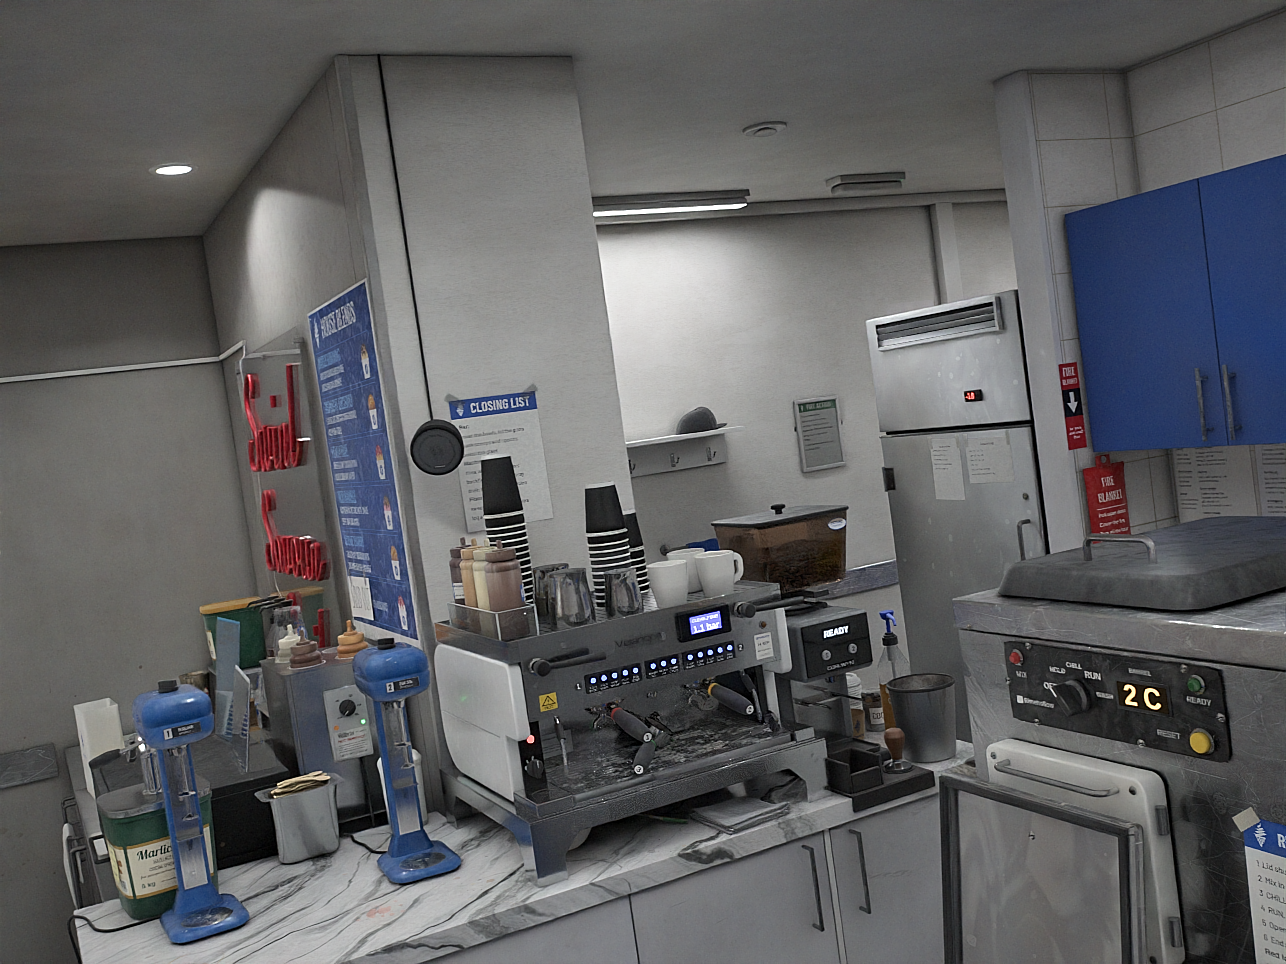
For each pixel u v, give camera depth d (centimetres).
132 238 443.7
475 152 286.7
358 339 288.5
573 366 296.7
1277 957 129.4
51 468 432.0
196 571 452.6
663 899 239.5
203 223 434.7
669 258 542.1
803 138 431.5
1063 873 142.2
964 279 615.8
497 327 288.3
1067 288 381.9
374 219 275.9
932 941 268.3
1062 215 381.5
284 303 353.6
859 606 583.9
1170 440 357.4
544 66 294.8
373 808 294.3
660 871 237.1
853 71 349.3
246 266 393.3
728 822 248.1
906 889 265.4
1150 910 139.0
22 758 425.3
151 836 242.9
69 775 429.8
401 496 277.9
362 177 274.7
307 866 262.0
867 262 589.6
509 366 289.5
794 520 275.9
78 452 435.9
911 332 437.6
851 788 257.8
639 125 378.5
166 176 360.5
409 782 253.7
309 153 305.6
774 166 476.3
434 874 244.1
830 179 521.7
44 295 432.0
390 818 255.8
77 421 435.9
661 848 243.3
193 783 240.0
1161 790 138.5
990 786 151.8
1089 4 315.0
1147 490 395.6
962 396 421.0
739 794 270.1
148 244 447.4
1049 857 144.0
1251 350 330.6
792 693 279.4
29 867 426.7
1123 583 145.5
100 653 437.9
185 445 451.7
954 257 606.8
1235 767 130.6
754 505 559.2
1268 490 370.4
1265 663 125.3
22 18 227.7
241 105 300.8
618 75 320.2
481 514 285.5
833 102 383.6
